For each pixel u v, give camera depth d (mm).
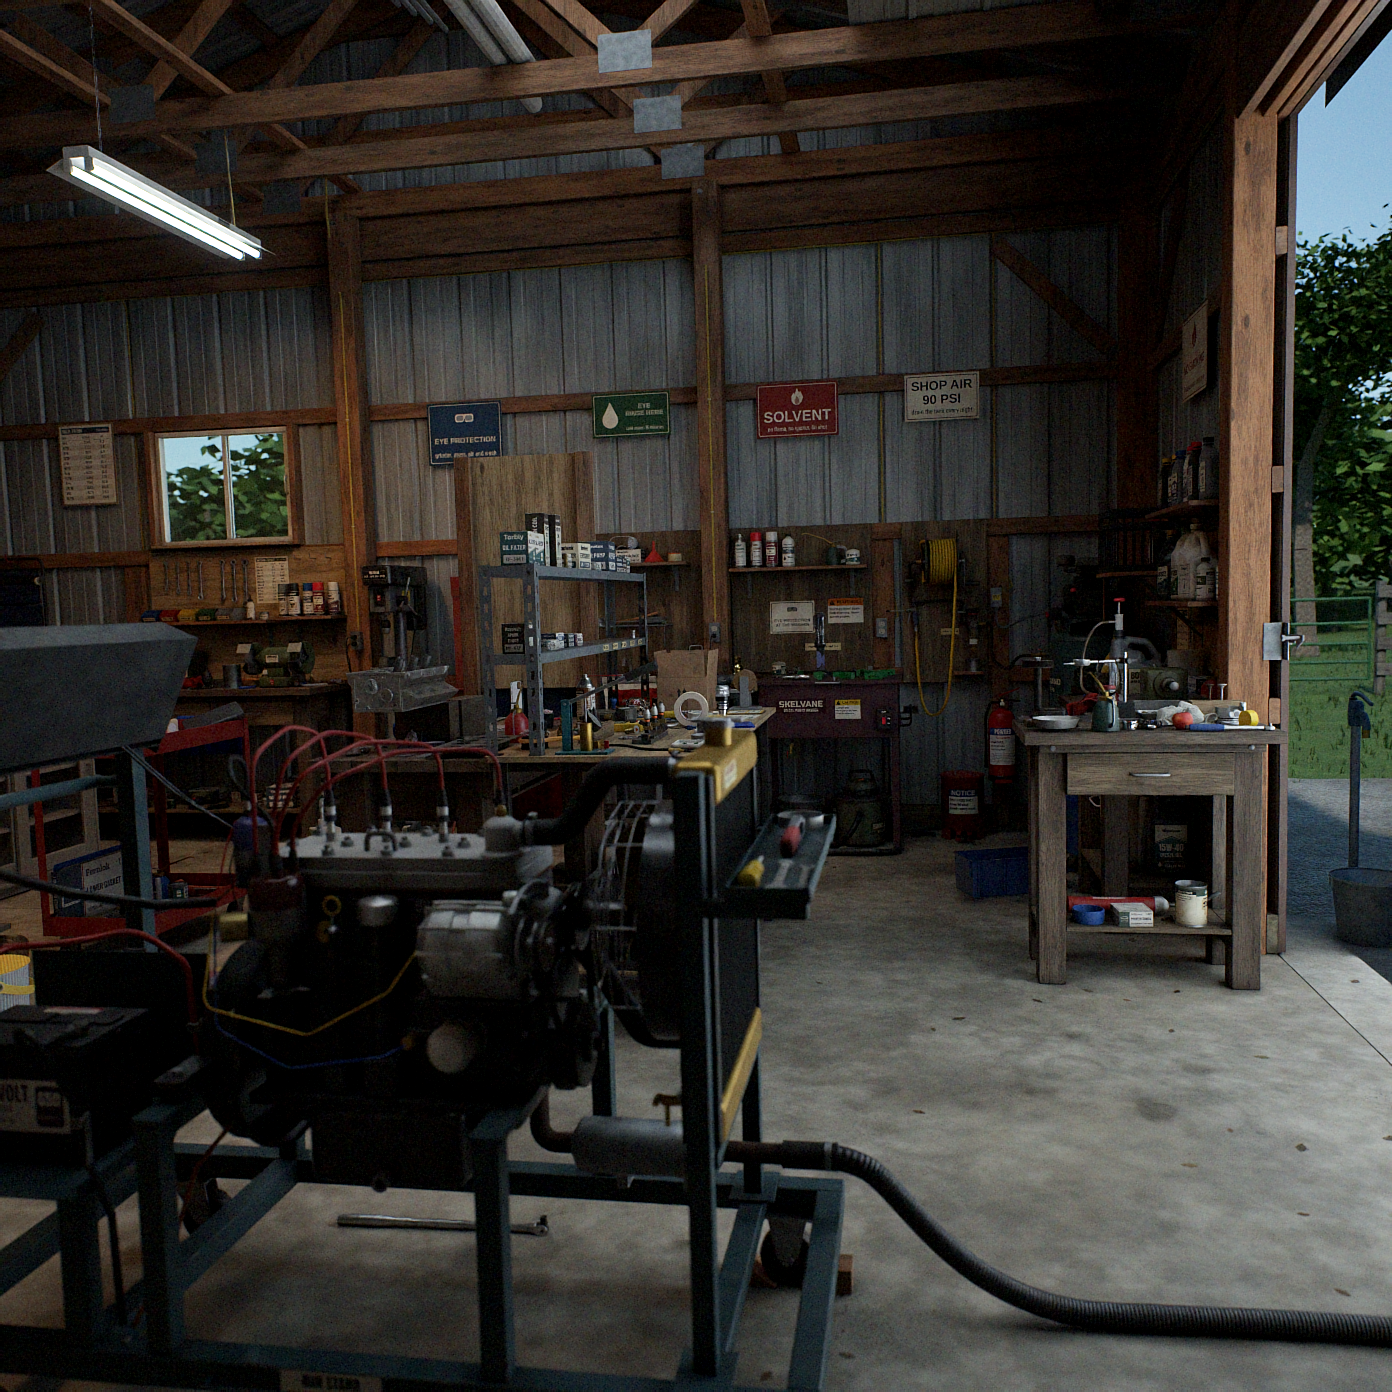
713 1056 1702
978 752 6600
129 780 2423
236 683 6739
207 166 6297
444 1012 1926
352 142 6872
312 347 7077
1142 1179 2651
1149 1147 2802
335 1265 2394
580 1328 2162
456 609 6641
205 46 6736
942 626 6515
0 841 5751
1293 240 4028
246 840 1969
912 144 6306
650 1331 2147
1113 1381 1981
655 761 1844
